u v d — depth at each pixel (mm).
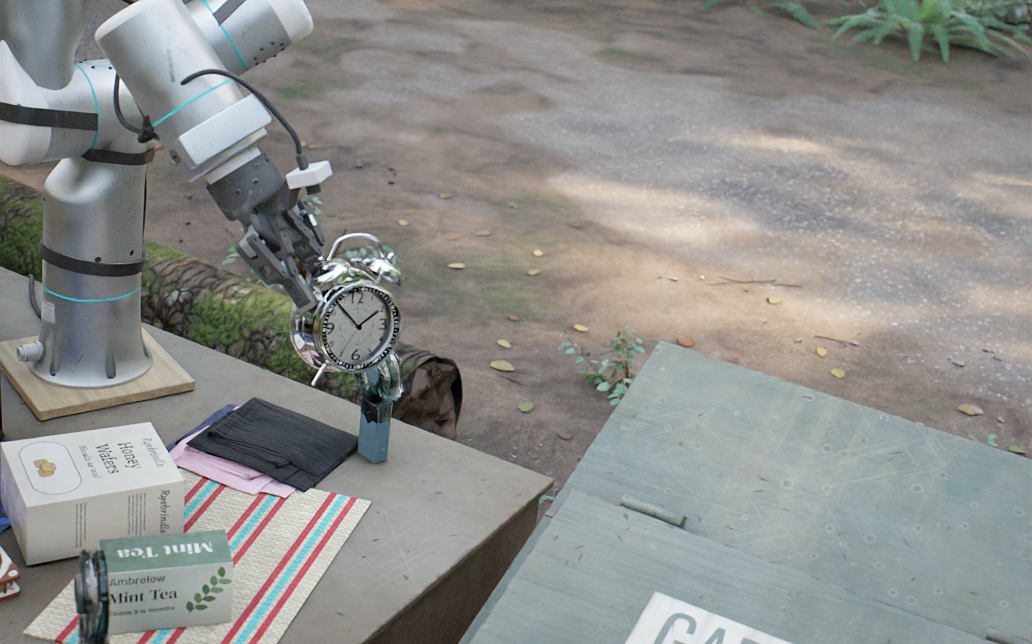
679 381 1718
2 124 1758
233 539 1655
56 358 1900
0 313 2090
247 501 1732
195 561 1483
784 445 1639
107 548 1480
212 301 3806
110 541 1492
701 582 1475
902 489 1587
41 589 1519
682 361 1742
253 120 1546
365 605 1583
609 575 1485
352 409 1986
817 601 1454
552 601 1463
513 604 1461
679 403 1692
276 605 1554
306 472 1802
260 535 1671
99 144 1821
